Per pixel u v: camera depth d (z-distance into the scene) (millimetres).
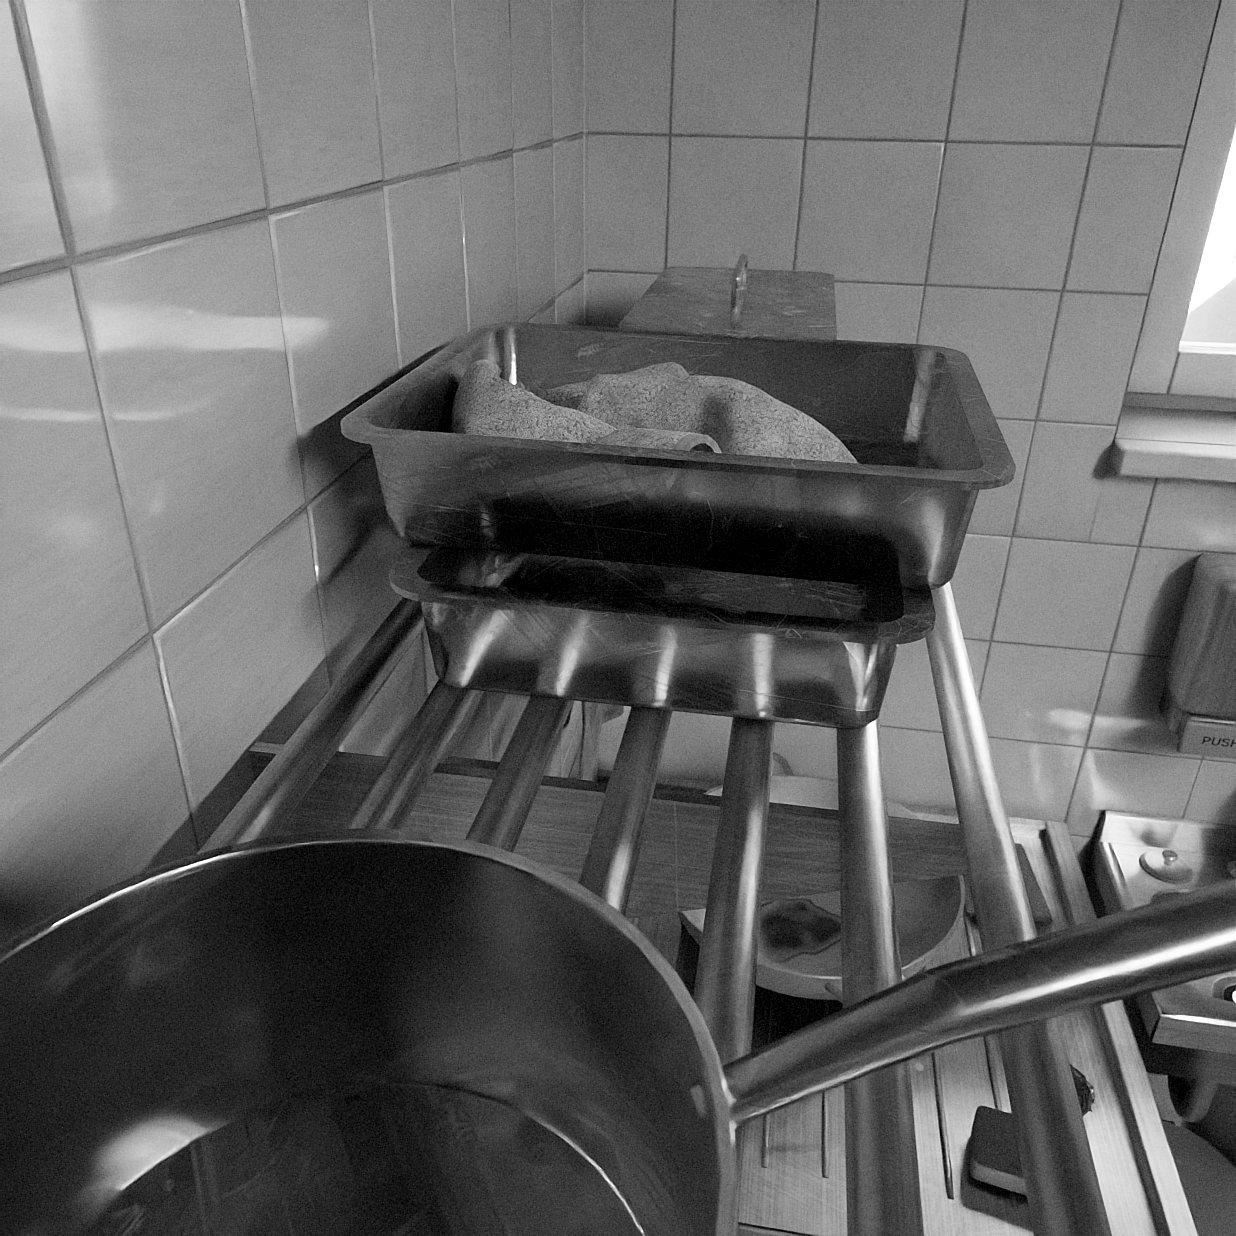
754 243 1227
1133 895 1400
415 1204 292
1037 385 1244
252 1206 291
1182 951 220
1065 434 1264
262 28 487
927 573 494
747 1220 989
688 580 657
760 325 855
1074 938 224
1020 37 1089
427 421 597
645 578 659
